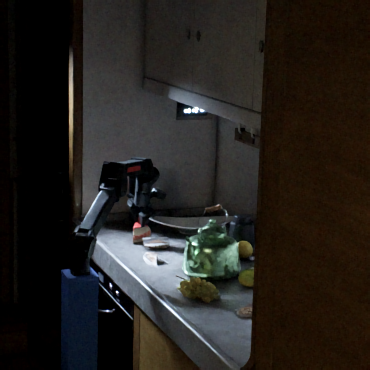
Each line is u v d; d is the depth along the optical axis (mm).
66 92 3906
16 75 4828
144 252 3484
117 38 3790
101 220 3161
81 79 3768
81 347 3107
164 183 3991
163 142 3952
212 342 2578
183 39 3430
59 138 4056
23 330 4824
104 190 3242
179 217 3835
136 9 3795
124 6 3775
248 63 2930
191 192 4045
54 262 4249
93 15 3737
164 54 3621
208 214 4078
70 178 3866
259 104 2871
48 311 4403
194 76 3348
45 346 4699
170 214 4011
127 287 3204
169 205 4019
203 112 3983
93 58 3771
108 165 3279
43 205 4403
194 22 3324
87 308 3087
